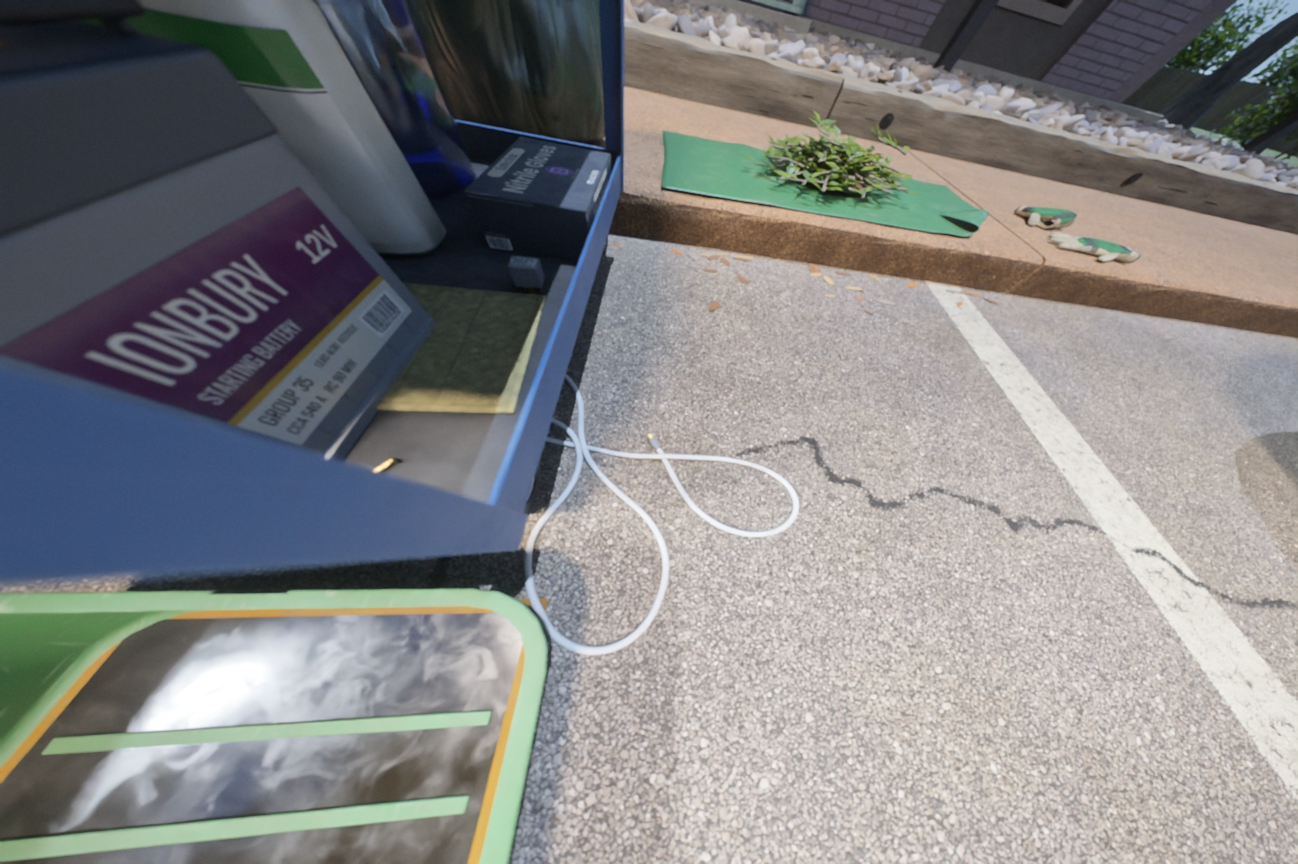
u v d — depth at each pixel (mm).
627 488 345
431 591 190
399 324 236
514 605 192
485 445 219
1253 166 1405
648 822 213
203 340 132
